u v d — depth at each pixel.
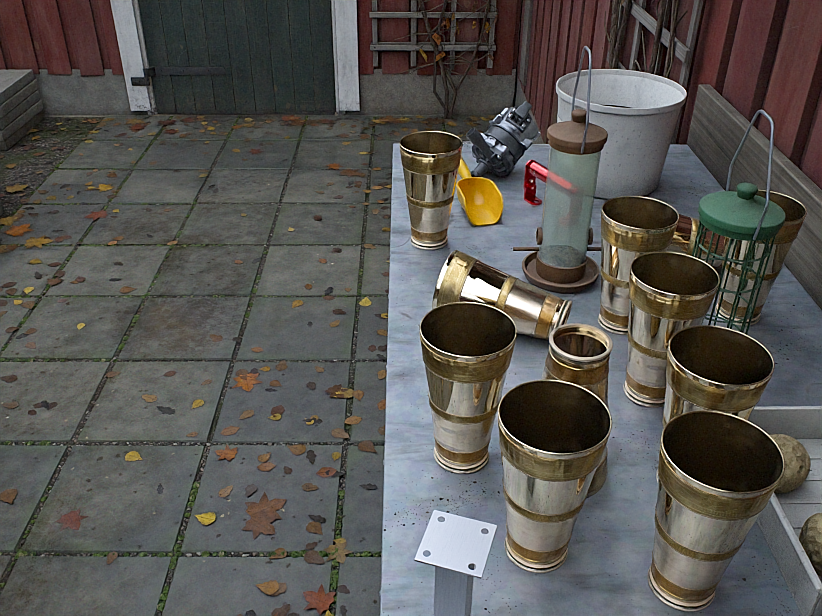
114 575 1.677
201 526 1.793
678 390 0.685
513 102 4.092
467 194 1.294
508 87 4.048
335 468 1.951
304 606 1.617
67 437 2.038
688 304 0.772
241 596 1.636
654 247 0.900
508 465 0.622
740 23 1.337
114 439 2.033
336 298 2.610
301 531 1.783
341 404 2.157
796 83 1.150
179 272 2.748
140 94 4.022
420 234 1.155
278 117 4.080
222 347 2.374
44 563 1.701
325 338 2.417
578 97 1.387
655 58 1.663
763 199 0.837
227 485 1.901
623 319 0.971
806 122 1.142
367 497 1.871
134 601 1.623
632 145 1.248
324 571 1.692
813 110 1.132
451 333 0.767
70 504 1.844
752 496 0.551
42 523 1.795
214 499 1.862
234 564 1.705
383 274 2.738
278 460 1.973
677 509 0.588
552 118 3.043
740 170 1.281
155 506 1.841
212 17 3.837
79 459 1.971
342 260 2.824
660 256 0.843
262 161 3.587
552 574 0.680
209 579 1.671
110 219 3.089
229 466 1.955
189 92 4.041
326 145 3.751
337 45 3.896
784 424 0.808
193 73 3.982
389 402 0.872
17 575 1.673
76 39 3.887
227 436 2.045
